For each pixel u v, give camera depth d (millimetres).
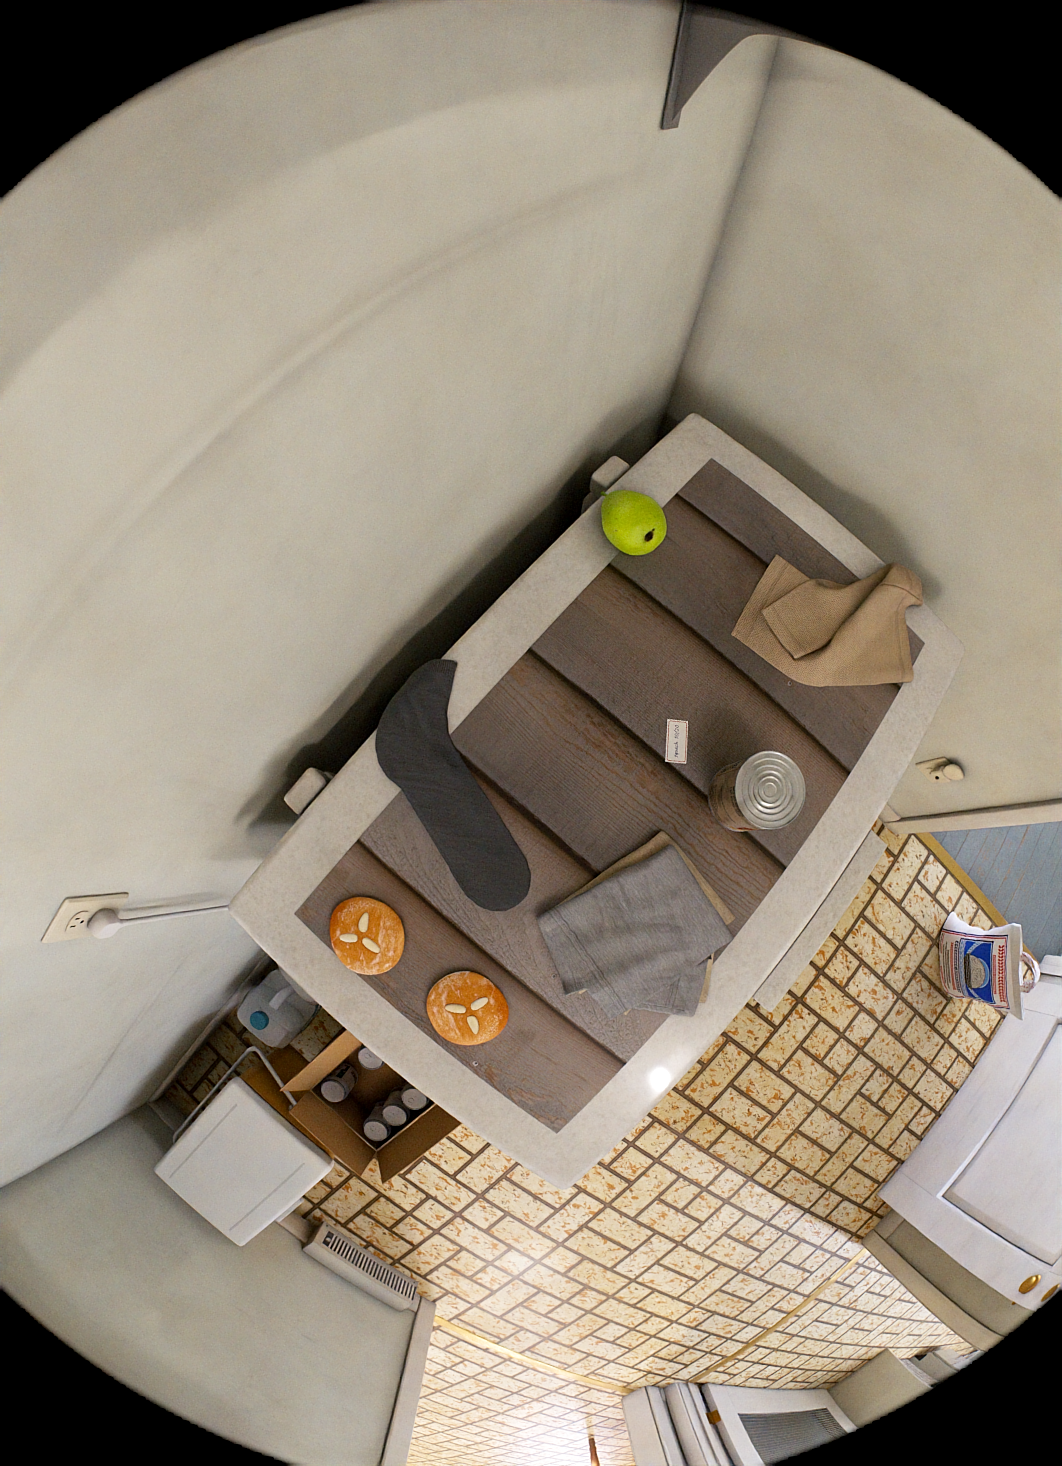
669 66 198
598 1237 1275
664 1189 1308
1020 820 960
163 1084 1245
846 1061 1376
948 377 473
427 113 175
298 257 221
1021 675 730
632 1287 1234
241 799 661
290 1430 380
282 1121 1034
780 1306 1196
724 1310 1203
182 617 371
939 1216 965
